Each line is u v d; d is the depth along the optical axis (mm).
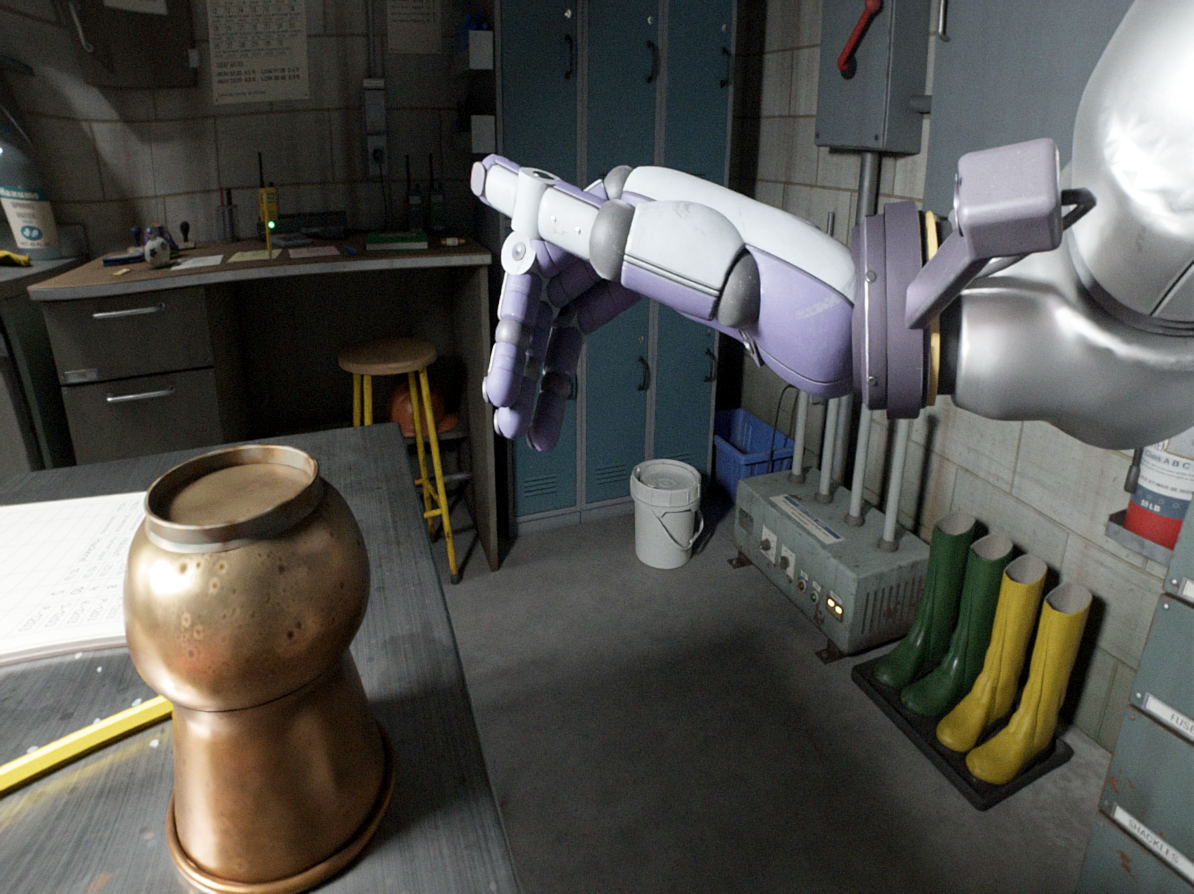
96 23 1957
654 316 2539
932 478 2147
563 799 1548
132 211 2182
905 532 2079
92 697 386
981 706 1653
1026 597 1577
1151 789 976
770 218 252
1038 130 1503
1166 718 946
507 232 2253
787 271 244
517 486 2508
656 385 2622
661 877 1380
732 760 1652
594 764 1637
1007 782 1526
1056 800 1500
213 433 1888
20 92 2010
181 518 274
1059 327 207
